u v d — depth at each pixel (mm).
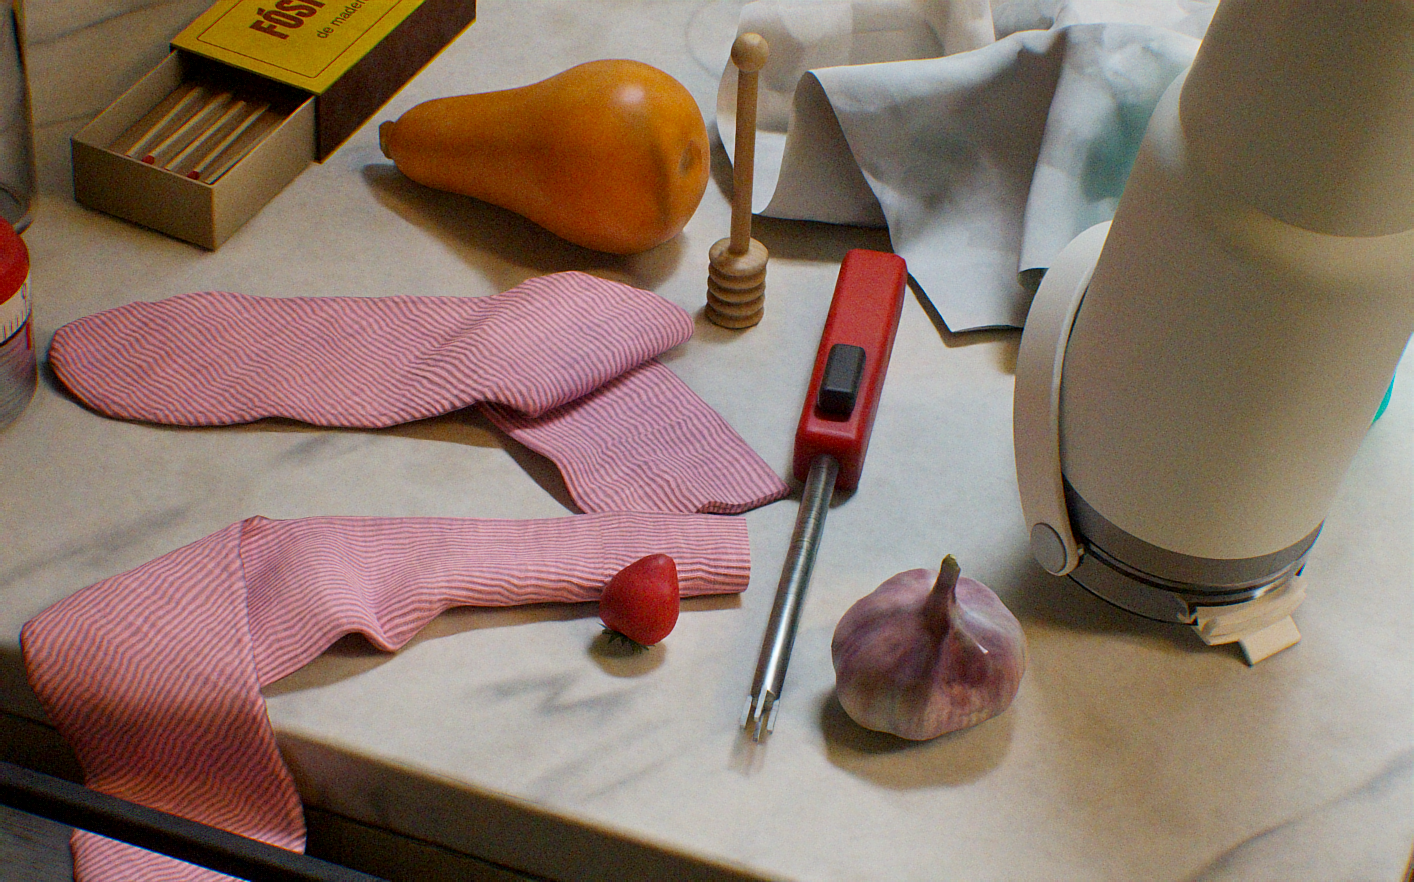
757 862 1083
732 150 1344
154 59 1394
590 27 1427
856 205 1319
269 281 1290
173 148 1325
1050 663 1157
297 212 1323
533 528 1186
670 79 1287
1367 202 1028
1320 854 1098
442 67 1400
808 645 1157
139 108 1337
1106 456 1121
